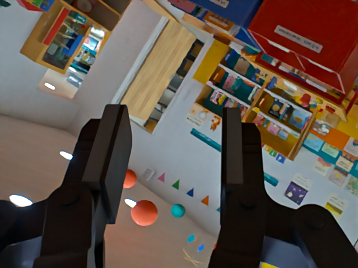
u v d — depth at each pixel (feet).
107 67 26.929
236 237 0.384
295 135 21.679
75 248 0.367
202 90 23.595
